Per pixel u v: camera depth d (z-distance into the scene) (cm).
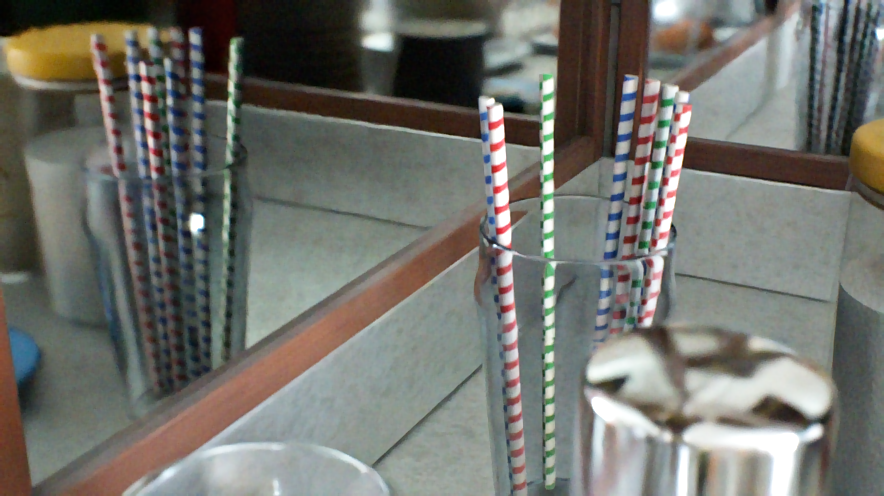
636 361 19.7
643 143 48.5
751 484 18.2
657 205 47.5
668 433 18.2
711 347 20.2
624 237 50.1
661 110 47.3
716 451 18.0
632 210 49.5
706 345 20.3
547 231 50.9
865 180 48.4
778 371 19.4
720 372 19.3
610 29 80.3
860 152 48.7
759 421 18.2
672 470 18.3
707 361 19.7
